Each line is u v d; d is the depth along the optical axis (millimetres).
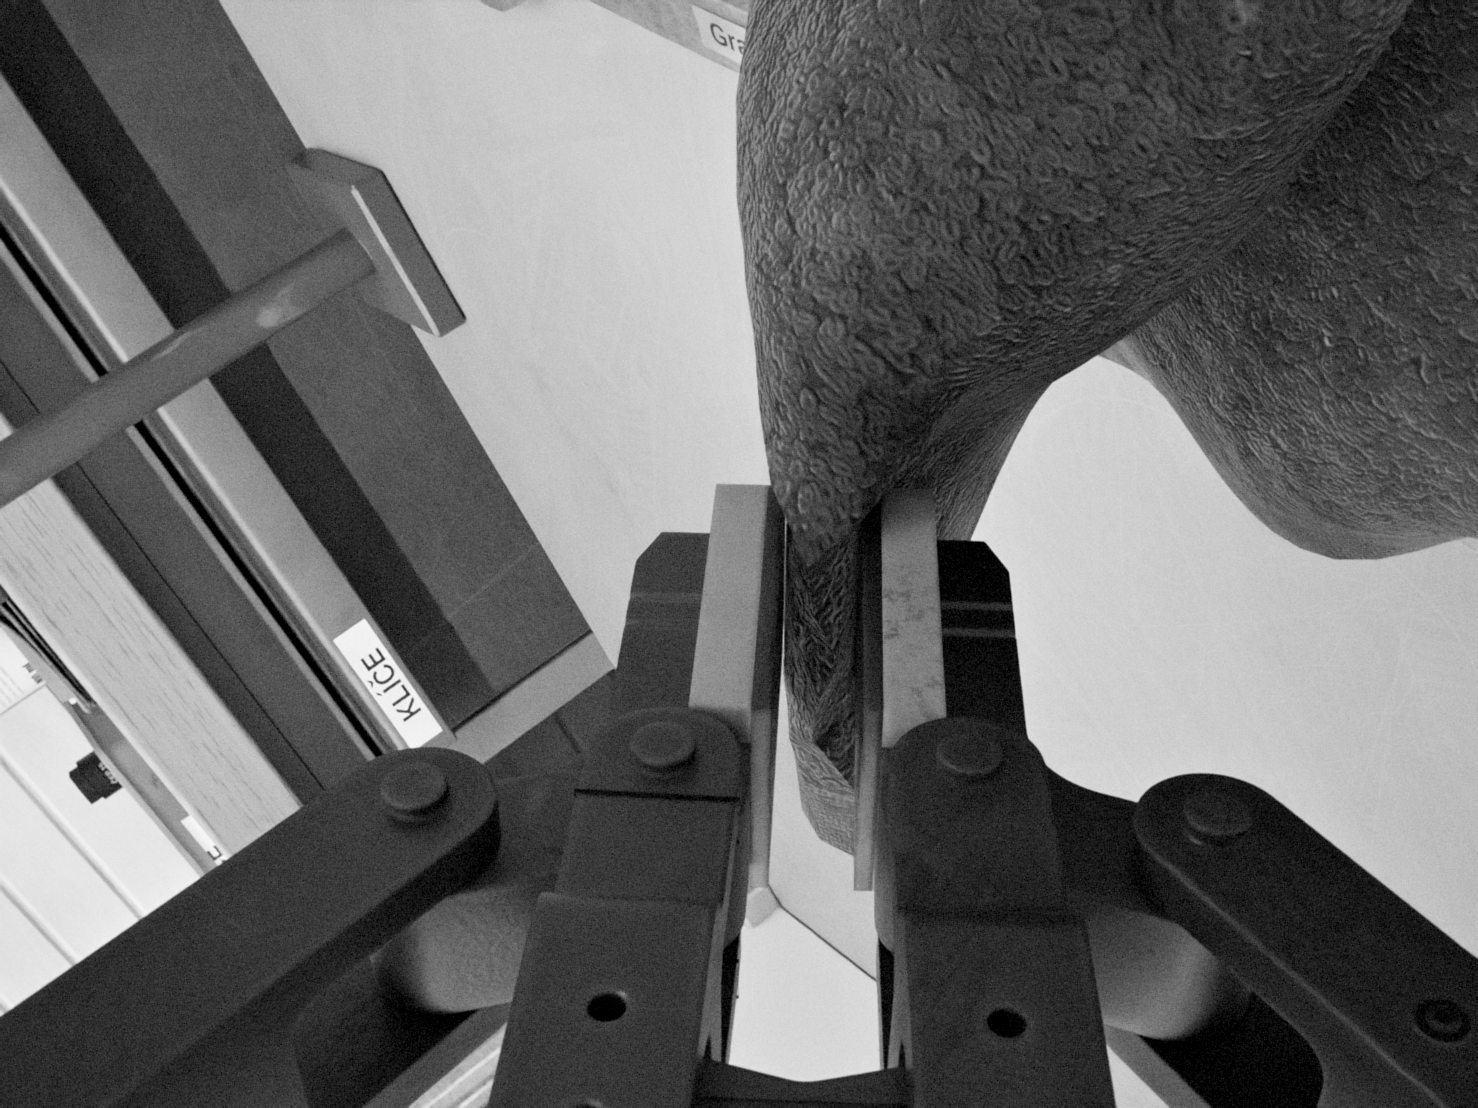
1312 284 199
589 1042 113
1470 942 325
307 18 517
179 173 718
